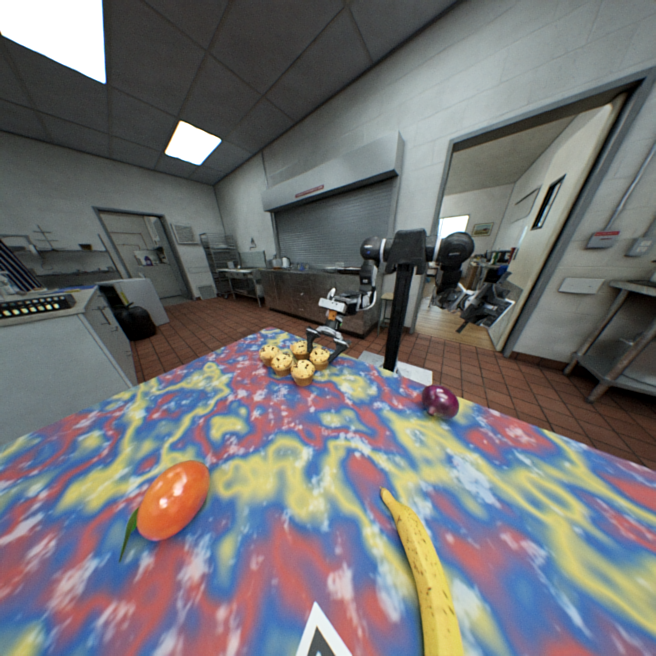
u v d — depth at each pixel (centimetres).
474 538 21.6
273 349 56.0
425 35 141.0
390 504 23.7
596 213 120.1
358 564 20.1
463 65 134.2
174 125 232.2
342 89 189.1
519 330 164.7
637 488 25.5
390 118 172.7
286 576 19.5
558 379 146.8
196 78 172.3
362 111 185.4
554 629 16.3
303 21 133.1
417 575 18.0
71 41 139.8
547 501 24.5
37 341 90.7
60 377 98.9
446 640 14.7
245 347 68.6
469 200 550.9
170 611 17.8
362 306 65.8
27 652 16.2
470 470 28.2
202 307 394.7
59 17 125.9
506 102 127.7
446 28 133.4
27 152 247.4
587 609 17.2
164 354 206.5
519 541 21.3
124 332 231.9
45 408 97.1
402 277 66.9
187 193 397.4
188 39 141.3
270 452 31.8
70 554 21.5
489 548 20.9
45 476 29.4
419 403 40.9
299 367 46.3
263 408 41.0
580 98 109.7
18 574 20.2
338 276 206.4
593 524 22.4
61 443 34.7
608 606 17.3
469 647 15.7
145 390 47.9
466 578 19.0
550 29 108.8
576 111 119.6
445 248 54.2
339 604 17.9
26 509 25.6
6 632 17.1
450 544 21.2
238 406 41.8
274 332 80.9
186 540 22.2
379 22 135.4
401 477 27.7
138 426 37.7
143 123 227.8
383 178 186.3
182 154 297.7
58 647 16.3
